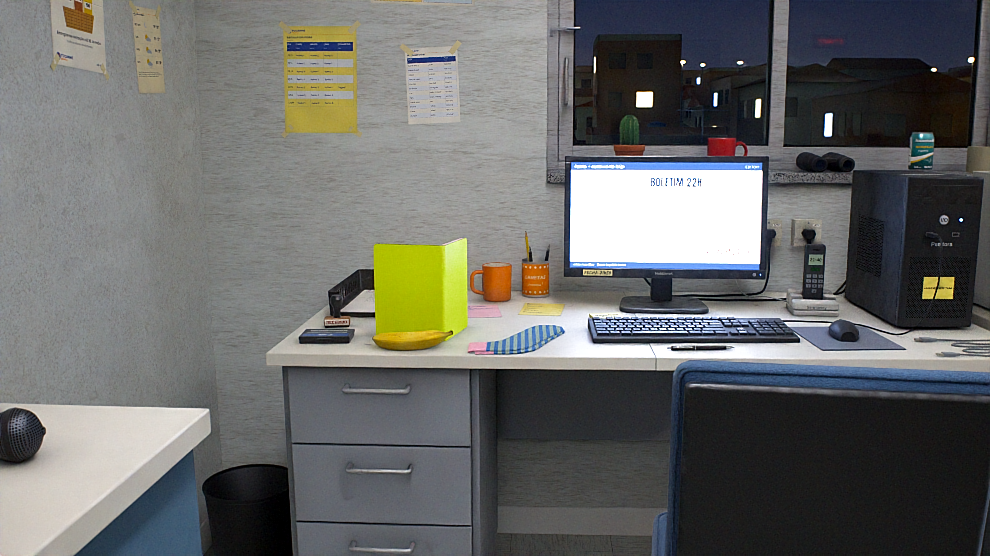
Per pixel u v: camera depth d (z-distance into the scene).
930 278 1.850
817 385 1.084
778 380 1.096
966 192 1.813
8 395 1.514
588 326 1.898
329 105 2.353
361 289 2.385
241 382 2.512
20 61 1.540
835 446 1.077
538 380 2.357
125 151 1.952
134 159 1.997
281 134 2.375
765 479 1.107
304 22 2.319
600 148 2.550
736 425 1.096
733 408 1.091
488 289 2.228
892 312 1.905
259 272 2.450
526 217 2.375
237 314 2.476
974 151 2.342
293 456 1.774
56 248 1.671
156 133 2.111
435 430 1.744
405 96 2.337
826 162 2.322
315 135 2.371
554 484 2.508
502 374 2.360
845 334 1.762
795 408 1.074
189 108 2.309
